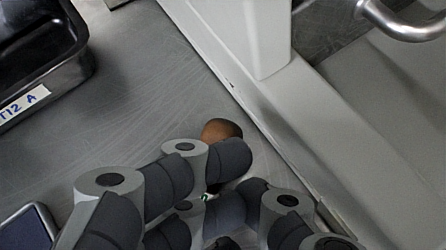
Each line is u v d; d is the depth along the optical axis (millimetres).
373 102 245
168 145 160
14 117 292
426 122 234
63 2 296
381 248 173
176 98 294
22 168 286
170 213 163
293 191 184
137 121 290
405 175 164
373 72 256
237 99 269
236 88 249
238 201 181
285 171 254
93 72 319
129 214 112
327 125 180
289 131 194
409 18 271
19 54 341
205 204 173
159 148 276
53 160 285
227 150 165
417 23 213
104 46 331
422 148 227
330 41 243
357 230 191
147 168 136
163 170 139
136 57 319
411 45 261
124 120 292
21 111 291
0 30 327
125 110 296
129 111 295
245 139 269
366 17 229
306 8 199
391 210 158
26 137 299
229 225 176
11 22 328
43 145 293
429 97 241
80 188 119
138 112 294
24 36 343
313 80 193
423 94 243
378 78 253
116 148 282
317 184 208
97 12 351
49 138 295
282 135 212
